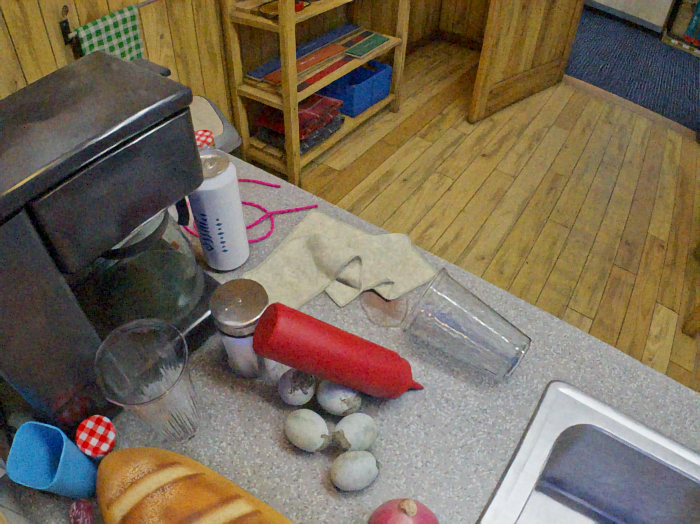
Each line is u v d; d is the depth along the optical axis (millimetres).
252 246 688
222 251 618
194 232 697
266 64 2038
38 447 402
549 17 2514
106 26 1273
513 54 2494
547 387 544
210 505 367
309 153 2181
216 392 531
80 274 603
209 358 561
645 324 1725
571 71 3306
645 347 1651
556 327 608
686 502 481
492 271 1890
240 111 2058
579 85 3133
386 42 2274
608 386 547
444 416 522
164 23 1541
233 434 498
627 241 2045
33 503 416
